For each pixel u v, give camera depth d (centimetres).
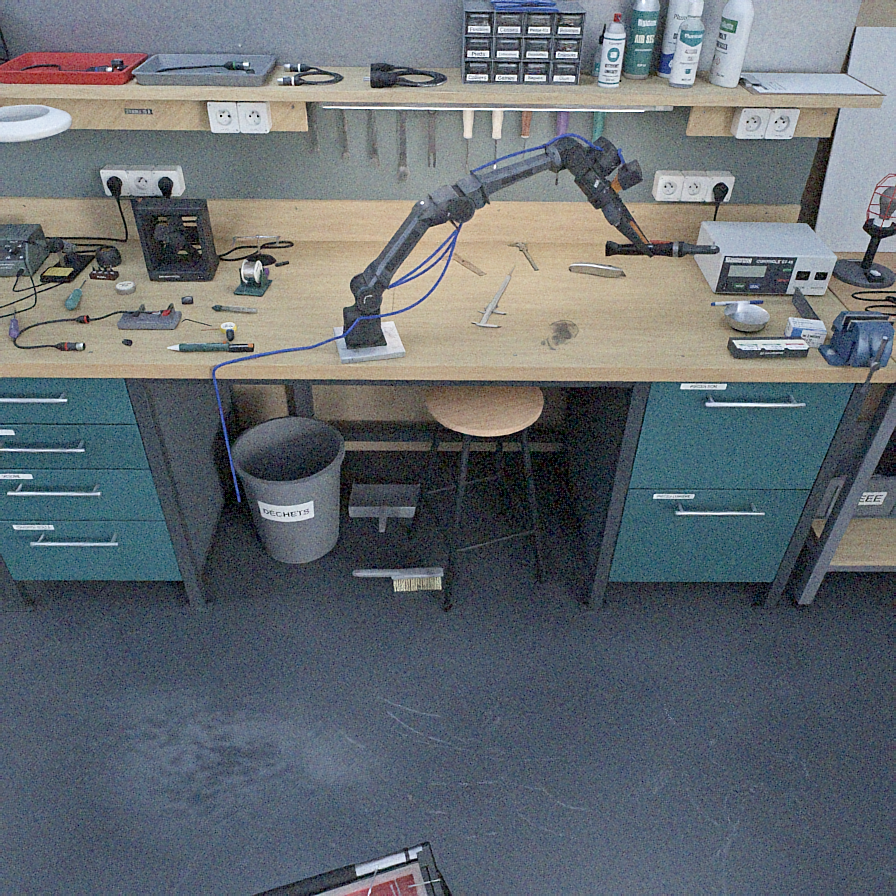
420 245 230.1
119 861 175.5
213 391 243.6
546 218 228.0
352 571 246.8
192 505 222.7
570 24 183.5
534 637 227.0
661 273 216.9
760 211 227.2
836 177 221.5
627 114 211.7
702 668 219.1
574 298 204.1
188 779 191.1
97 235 230.2
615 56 184.1
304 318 193.5
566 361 178.8
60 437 192.3
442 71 200.9
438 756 196.8
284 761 195.2
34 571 222.5
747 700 211.0
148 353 179.2
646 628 230.2
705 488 205.6
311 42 199.9
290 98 184.3
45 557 219.0
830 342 184.6
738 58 185.9
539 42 183.3
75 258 214.9
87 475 200.1
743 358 180.9
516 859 177.0
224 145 215.9
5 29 197.5
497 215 227.3
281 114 192.8
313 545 245.1
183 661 218.7
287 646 223.3
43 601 235.4
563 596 239.7
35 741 198.7
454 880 173.2
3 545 215.8
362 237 231.2
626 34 199.4
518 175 165.6
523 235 231.2
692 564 223.0
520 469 288.6
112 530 212.5
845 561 223.0
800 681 216.1
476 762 195.7
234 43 199.9
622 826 183.3
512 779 192.2
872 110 214.5
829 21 197.9
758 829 183.1
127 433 191.7
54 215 226.2
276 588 240.7
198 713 205.7
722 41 187.0
